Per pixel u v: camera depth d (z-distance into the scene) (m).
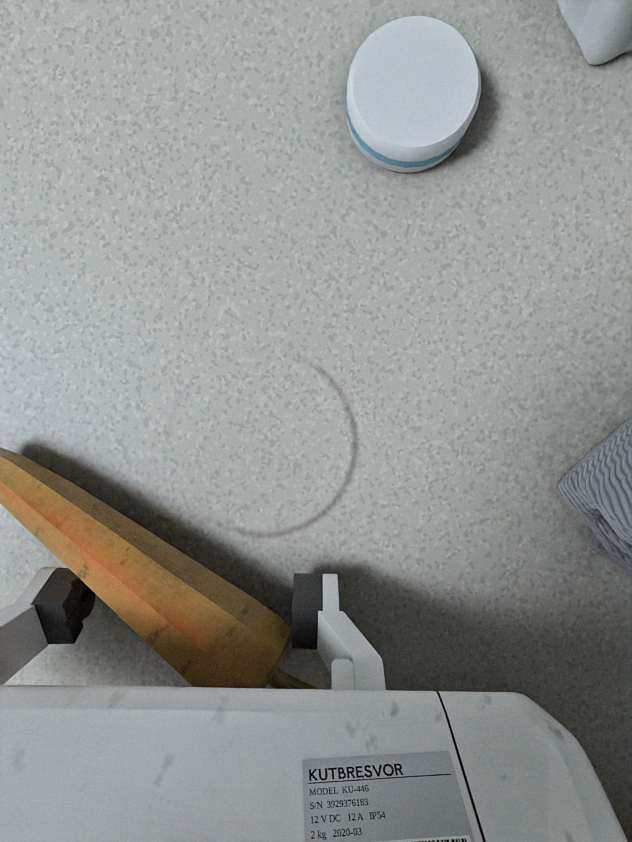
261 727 0.103
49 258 0.164
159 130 0.161
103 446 0.167
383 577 0.168
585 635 0.169
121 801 0.091
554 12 0.156
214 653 0.139
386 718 0.106
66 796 0.092
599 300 0.162
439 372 0.164
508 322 0.163
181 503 0.168
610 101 0.158
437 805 0.091
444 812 0.090
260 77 0.159
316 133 0.160
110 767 0.096
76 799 0.091
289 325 0.164
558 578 0.168
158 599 0.143
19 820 0.089
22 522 0.149
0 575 0.171
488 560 0.168
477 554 0.167
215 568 0.169
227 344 0.165
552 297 0.162
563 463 0.165
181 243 0.163
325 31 0.158
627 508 0.119
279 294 0.163
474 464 0.166
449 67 0.143
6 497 0.149
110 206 0.162
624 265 0.161
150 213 0.162
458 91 0.143
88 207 0.162
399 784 0.094
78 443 0.167
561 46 0.157
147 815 0.089
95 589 0.146
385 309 0.163
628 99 0.158
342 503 0.167
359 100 0.144
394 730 0.103
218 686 0.140
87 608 0.159
